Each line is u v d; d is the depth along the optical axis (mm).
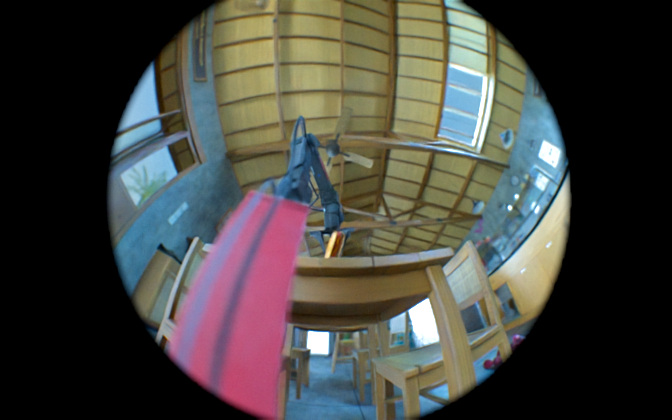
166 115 860
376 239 6530
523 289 522
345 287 306
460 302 449
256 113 2298
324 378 905
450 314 209
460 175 3438
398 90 3034
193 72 951
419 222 3485
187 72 849
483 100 2046
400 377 187
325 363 1774
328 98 2749
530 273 502
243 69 1627
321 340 2815
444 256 309
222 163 2213
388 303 557
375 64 2596
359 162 2139
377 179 4836
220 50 1190
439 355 213
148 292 405
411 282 306
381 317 660
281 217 188
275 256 142
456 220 3452
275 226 173
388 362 303
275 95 2265
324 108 2850
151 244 737
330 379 878
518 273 661
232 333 66
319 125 3033
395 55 2440
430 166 3639
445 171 3593
